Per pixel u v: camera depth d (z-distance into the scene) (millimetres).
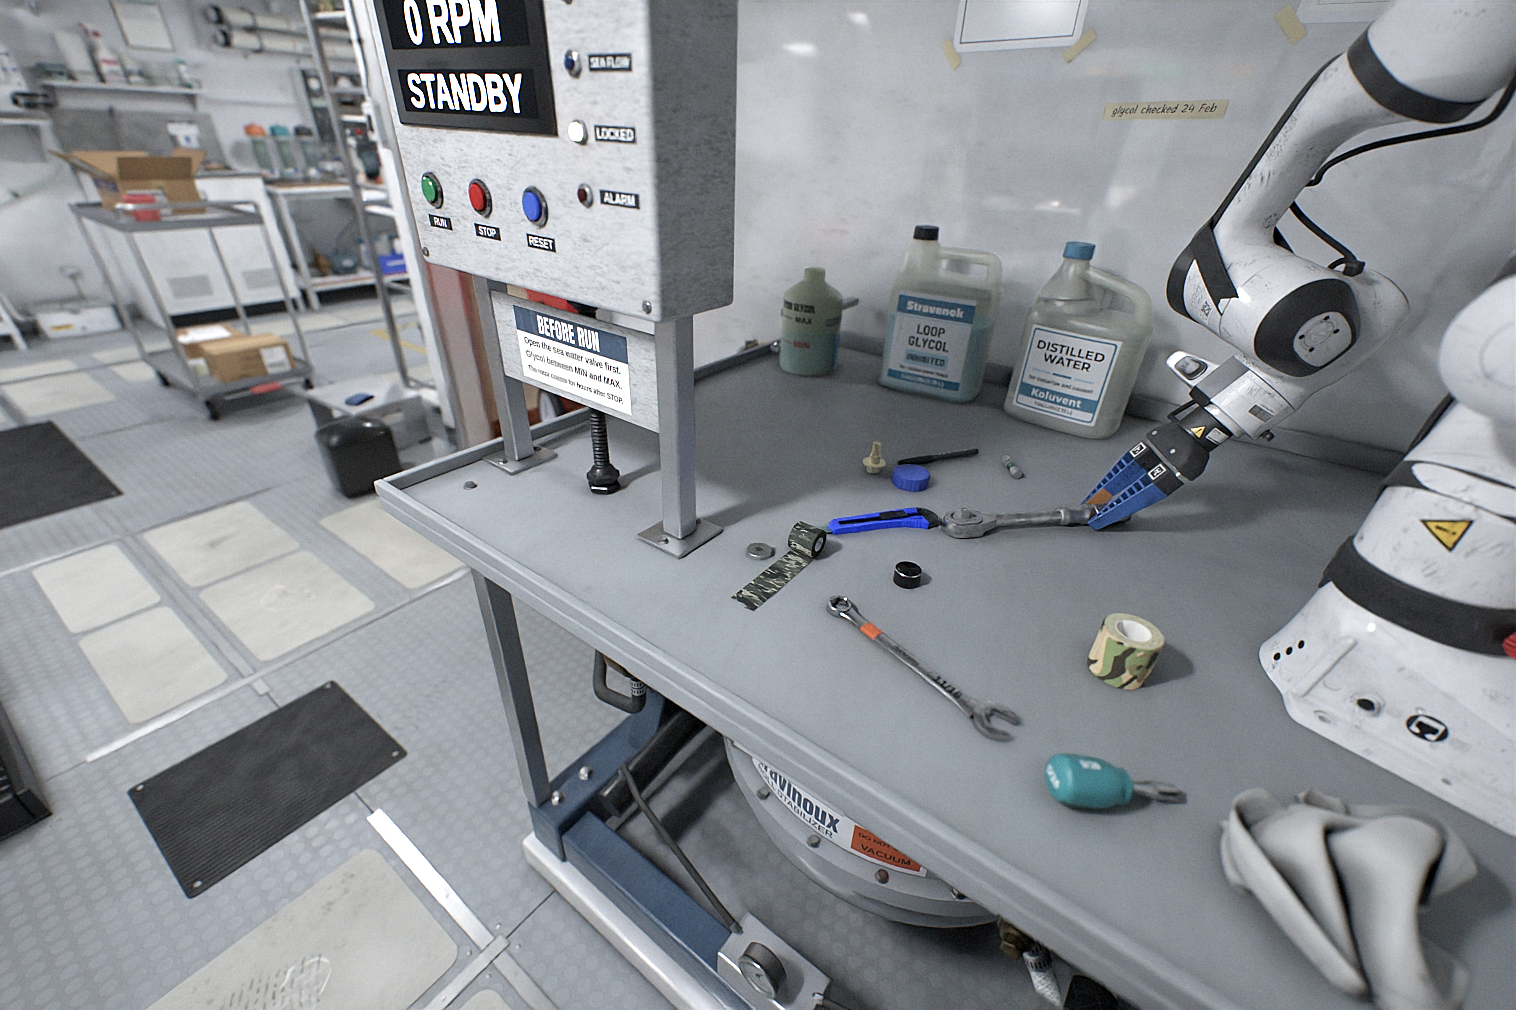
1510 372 396
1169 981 377
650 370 690
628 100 510
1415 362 958
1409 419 986
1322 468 1025
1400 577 520
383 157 2364
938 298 1144
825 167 1376
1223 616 696
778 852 1347
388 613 1937
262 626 1870
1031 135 1131
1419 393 969
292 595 1992
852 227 1392
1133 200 1081
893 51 1210
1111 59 1027
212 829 1346
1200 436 754
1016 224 1200
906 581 711
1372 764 537
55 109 3842
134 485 2522
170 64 4154
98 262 3065
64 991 1102
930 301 1154
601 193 566
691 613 667
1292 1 891
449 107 636
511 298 789
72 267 4092
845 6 1229
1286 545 824
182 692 1653
